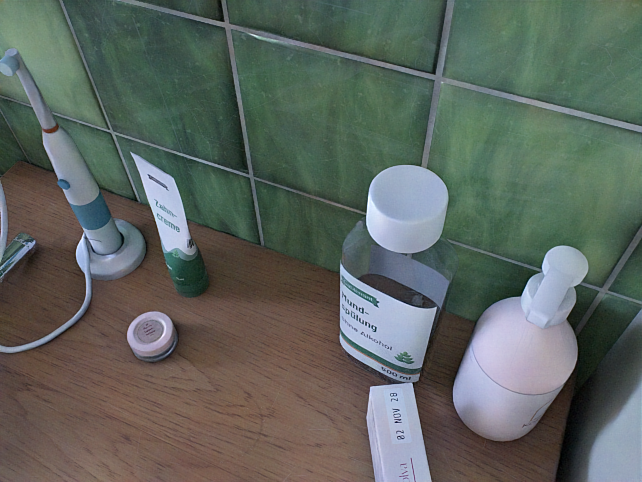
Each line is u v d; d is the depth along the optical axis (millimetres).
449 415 504
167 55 467
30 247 602
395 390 454
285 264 602
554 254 352
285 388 522
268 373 531
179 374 532
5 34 534
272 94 451
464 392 469
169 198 482
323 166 487
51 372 535
